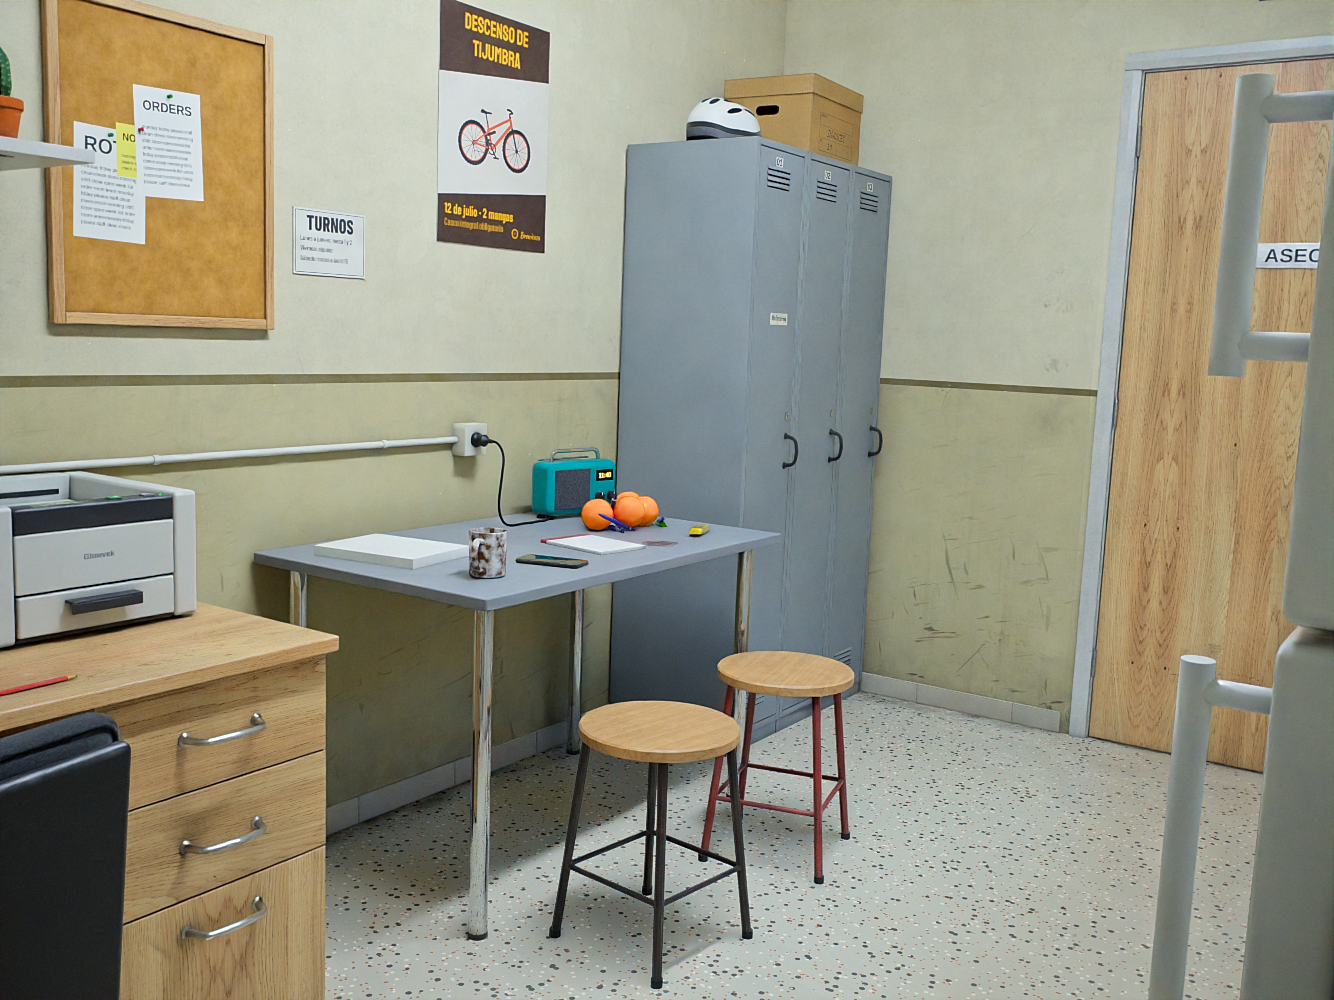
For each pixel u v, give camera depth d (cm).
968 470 418.6
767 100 394.1
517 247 338.8
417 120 304.7
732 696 294.8
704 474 367.7
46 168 230.2
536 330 349.4
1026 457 407.1
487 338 333.3
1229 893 291.6
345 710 306.0
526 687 362.6
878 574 440.8
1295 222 357.0
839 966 250.6
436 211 313.1
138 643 196.5
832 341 398.2
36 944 102.8
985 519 416.8
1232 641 376.6
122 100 240.3
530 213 341.6
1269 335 77.6
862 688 447.5
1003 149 402.4
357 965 243.7
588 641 385.1
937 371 421.7
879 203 415.4
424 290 312.6
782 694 285.1
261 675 196.2
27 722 163.4
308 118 278.1
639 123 378.2
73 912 105.8
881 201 416.5
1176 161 373.5
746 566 329.5
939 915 274.6
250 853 198.2
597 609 387.1
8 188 225.7
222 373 266.9
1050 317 398.6
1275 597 368.7
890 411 432.7
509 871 288.4
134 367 249.9
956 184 412.2
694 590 373.4
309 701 204.8
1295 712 75.1
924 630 432.8
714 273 359.7
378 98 293.9
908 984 244.6
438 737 334.3
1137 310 383.6
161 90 246.6
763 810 331.6
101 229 239.5
